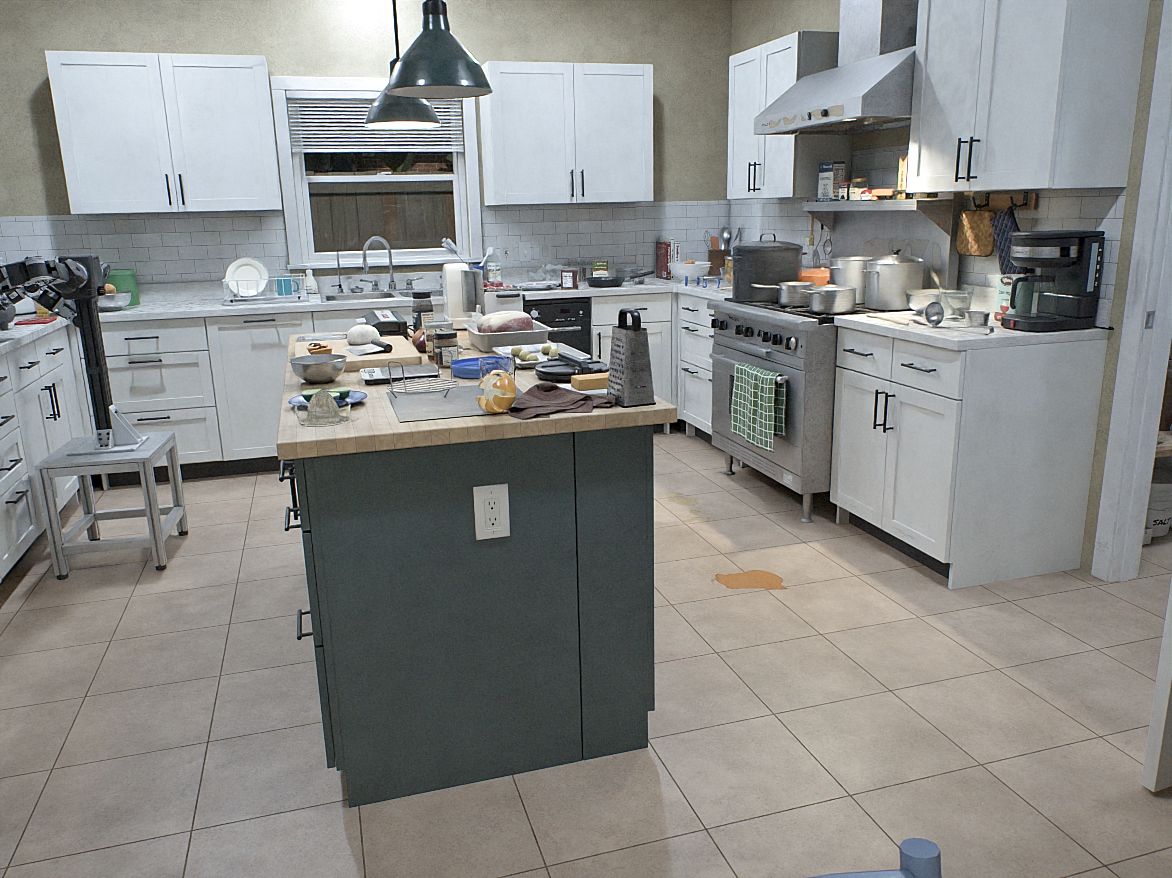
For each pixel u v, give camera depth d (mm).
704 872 1904
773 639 2913
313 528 1955
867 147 4437
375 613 2042
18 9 4573
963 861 1918
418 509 2014
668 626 3020
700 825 2048
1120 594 3181
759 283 4260
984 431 3128
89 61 4435
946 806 2093
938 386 3153
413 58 2112
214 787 2226
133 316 4480
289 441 1873
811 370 3744
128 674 2787
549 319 5130
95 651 2941
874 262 3866
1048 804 2091
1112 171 3030
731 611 3120
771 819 2063
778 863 1925
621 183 5370
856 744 2340
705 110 5748
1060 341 3133
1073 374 3185
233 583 3458
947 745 2326
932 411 3210
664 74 5617
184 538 3955
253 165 4765
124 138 4562
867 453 3622
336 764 2100
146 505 3528
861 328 3533
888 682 2637
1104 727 2388
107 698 2651
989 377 3080
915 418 3306
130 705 2610
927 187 3544
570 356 2491
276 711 2560
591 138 5255
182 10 4783
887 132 4276
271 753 2361
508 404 2050
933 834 2001
